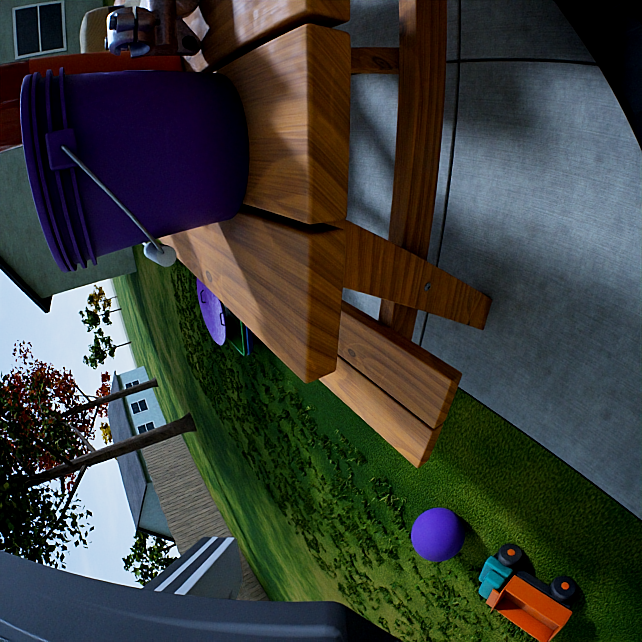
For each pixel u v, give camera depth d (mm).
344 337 744
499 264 761
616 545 552
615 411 555
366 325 667
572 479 680
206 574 83
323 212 230
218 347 3421
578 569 660
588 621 607
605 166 450
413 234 569
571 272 595
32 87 166
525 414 794
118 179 219
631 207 431
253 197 287
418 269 559
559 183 554
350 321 708
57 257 233
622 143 399
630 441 524
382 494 1546
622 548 535
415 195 526
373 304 1254
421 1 345
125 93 204
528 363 757
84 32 432
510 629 908
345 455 1792
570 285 606
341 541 2167
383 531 1628
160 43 243
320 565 2776
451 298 671
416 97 430
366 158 1040
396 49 418
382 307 662
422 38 380
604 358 565
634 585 484
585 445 637
